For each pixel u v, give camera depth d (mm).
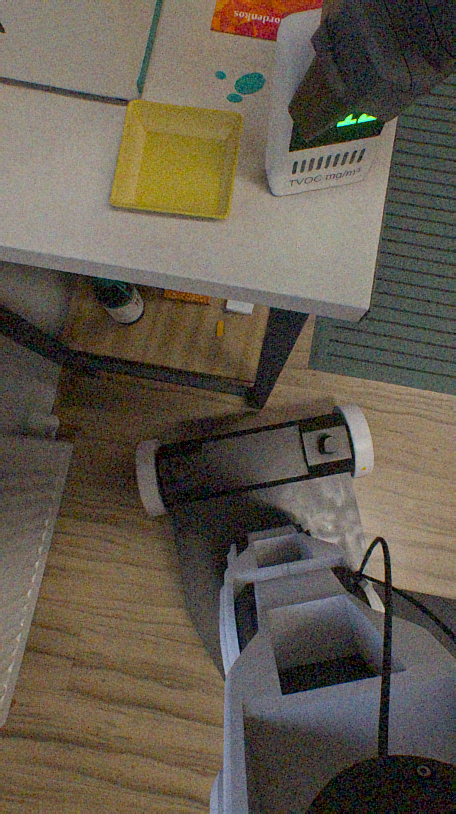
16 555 832
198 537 951
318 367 1179
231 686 271
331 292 288
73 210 297
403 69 145
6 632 861
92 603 1091
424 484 1136
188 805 1027
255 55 315
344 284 289
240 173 301
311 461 934
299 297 290
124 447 1148
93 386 1172
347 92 160
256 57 314
